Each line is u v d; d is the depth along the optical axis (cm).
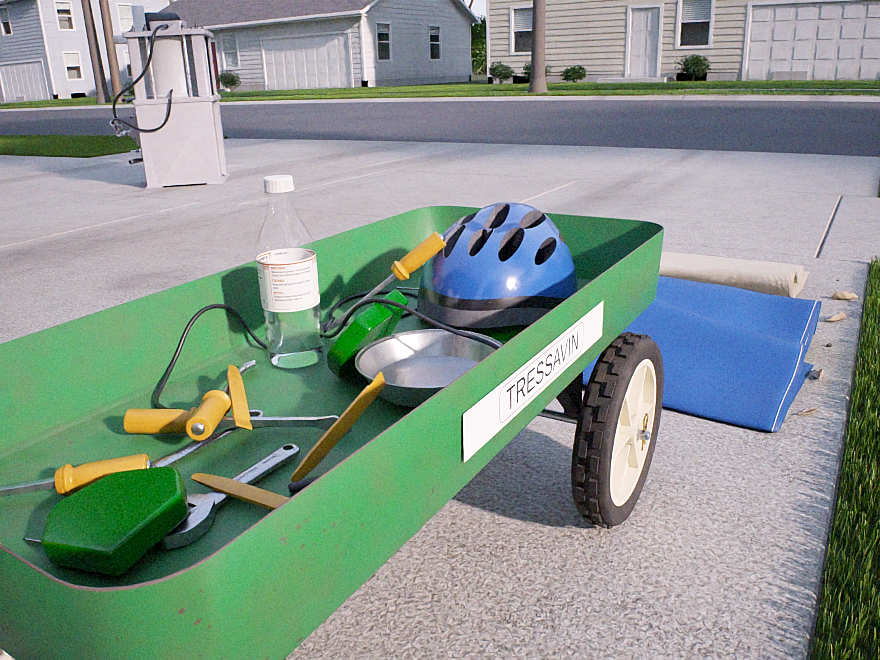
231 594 34.3
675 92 1348.2
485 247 80.8
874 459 101.9
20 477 58.3
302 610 39.6
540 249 96.5
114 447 62.8
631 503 95.0
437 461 50.2
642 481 98.4
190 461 60.1
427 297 84.0
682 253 221.1
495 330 81.4
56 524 47.5
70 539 45.5
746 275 179.8
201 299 78.8
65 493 54.3
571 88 1784.9
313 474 57.5
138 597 31.0
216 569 33.0
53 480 54.7
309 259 74.6
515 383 59.1
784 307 149.1
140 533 45.6
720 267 204.9
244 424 61.6
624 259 80.2
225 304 81.9
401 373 72.0
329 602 41.8
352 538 42.6
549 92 1516.0
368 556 44.6
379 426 65.0
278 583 37.3
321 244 94.8
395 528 46.9
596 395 82.7
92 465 55.1
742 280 180.6
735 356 132.1
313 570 39.8
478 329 81.9
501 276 79.4
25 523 52.1
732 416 119.0
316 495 38.7
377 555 45.6
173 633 32.3
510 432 60.8
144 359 73.4
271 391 73.0
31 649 36.7
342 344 70.0
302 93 2305.3
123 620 31.3
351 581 43.5
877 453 107.7
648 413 99.6
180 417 63.1
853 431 111.3
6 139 851.4
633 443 91.0
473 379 52.7
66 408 66.6
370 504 43.7
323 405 69.5
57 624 33.0
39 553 48.6
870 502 95.7
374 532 44.7
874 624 74.6
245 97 2141.5
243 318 84.5
